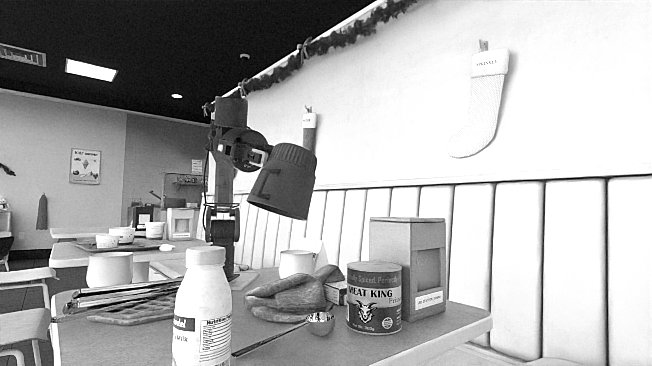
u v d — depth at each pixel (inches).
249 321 23.04
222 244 34.02
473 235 50.54
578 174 41.58
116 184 254.42
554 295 41.47
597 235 39.32
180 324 13.72
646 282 35.41
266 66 187.31
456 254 52.04
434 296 25.35
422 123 63.28
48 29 151.89
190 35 154.79
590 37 43.91
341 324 22.80
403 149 66.39
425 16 64.10
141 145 266.07
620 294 36.83
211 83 214.94
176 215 73.85
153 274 118.26
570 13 45.79
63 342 18.97
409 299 23.47
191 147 290.36
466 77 56.96
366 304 21.16
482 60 52.67
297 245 39.90
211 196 136.63
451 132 58.55
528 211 45.36
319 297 24.52
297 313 23.78
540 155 47.66
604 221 39.45
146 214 101.60
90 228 106.27
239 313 24.72
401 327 22.15
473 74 54.07
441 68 60.79
